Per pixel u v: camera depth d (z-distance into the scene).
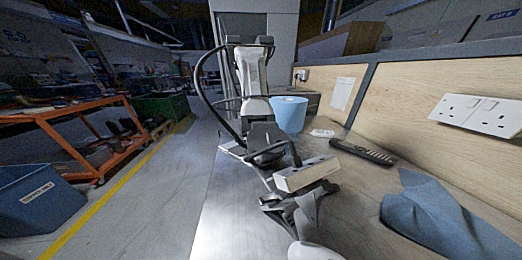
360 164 0.490
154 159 1.815
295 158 0.178
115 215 1.117
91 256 0.871
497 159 0.329
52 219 0.998
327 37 4.350
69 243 0.938
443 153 0.417
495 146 0.329
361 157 0.529
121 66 5.941
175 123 3.037
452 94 0.357
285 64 1.452
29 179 0.900
